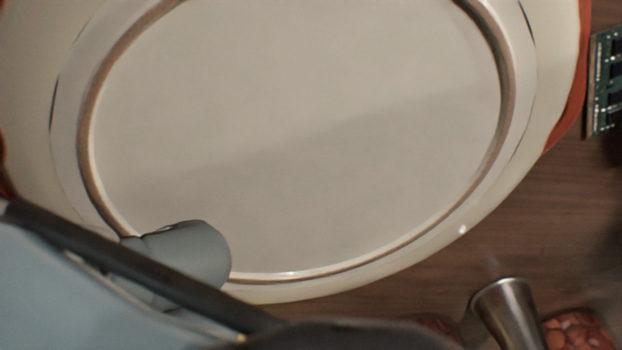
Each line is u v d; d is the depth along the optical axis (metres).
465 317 0.431
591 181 0.347
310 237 0.297
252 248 0.294
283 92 0.231
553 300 0.440
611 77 0.287
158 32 0.203
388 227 0.304
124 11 0.195
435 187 0.289
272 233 0.289
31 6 0.191
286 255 0.303
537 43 0.239
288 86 0.230
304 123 0.244
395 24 0.220
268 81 0.226
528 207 0.353
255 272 0.308
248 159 0.252
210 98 0.226
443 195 0.294
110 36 0.200
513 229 0.366
